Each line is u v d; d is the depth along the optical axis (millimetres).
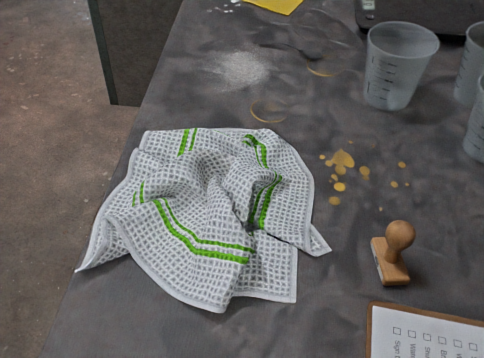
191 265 573
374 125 766
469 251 604
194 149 709
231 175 619
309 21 984
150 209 607
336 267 585
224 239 545
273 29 961
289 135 747
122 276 572
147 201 619
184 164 629
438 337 522
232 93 817
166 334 523
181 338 521
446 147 733
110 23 1932
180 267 577
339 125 765
